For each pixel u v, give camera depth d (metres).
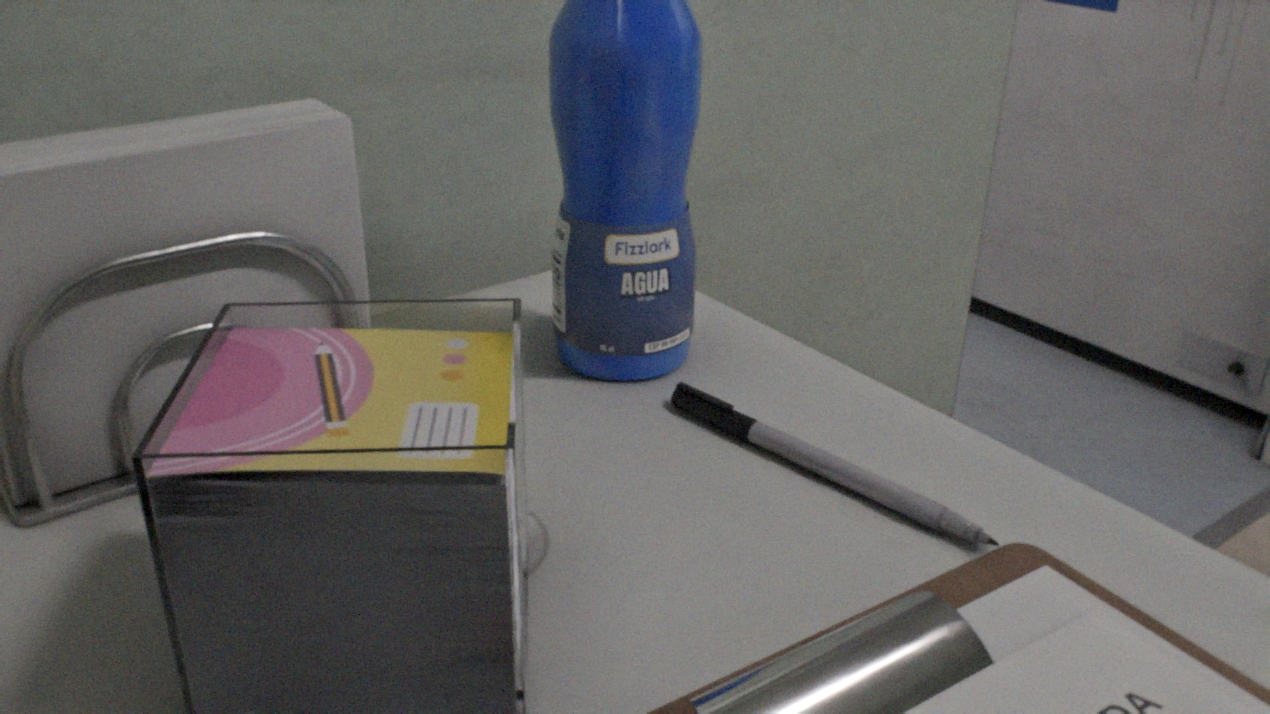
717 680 0.344
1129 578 0.396
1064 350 2.244
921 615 0.350
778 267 0.789
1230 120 1.855
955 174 0.875
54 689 0.341
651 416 0.493
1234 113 1.847
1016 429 1.964
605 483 0.446
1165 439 1.940
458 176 0.606
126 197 0.402
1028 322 2.360
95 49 0.477
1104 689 0.339
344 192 0.452
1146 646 0.356
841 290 0.841
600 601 0.381
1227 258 1.919
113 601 0.378
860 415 0.496
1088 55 2.023
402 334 0.369
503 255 0.643
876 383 0.523
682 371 0.532
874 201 0.827
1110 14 1.970
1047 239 2.190
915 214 0.862
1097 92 2.028
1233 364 1.945
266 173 0.430
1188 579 0.396
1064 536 0.418
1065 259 2.169
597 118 0.466
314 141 0.437
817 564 0.401
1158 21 1.907
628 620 0.373
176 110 0.506
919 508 0.419
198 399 0.322
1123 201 2.043
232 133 0.419
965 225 0.908
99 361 0.417
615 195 0.484
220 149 0.416
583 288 0.502
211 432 0.307
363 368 0.347
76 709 0.334
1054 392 2.086
